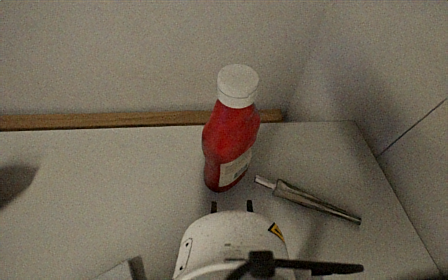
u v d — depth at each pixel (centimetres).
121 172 35.6
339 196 36.5
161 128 41.6
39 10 53.8
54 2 52.7
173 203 33.4
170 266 28.5
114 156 37.2
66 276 26.9
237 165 30.3
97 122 77.4
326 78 63.9
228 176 30.8
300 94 82.0
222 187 32.9
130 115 80.6
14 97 73.6
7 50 60.8
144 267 28.1
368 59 47.1
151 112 82.3
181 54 67.8
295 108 87.2
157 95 80.1
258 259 9.7
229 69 21.3
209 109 89.3
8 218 30.2
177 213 32.6
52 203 31.8
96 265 27.8
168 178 35.7
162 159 37.7
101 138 39.1
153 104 83.4
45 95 74.3
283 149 41.2
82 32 59.0
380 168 40.6
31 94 73.3
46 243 28.8
